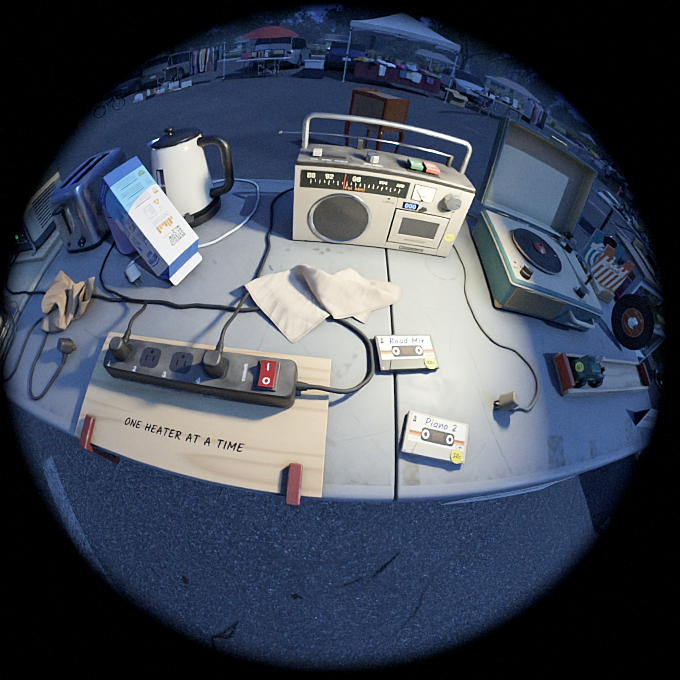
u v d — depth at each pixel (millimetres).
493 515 975
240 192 710
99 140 3280
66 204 425
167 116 3621
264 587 770
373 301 525
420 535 933
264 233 617
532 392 469
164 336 456
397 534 934
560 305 516
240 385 374
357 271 578
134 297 493
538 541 882
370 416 423
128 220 409
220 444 362
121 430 345
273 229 627
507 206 662
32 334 409
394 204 529
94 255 550
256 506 949
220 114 3405
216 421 379
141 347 384
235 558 821
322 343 482
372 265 593
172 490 924
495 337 529
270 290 516
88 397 359
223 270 548
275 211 667
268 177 2157
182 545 808
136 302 484
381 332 505
